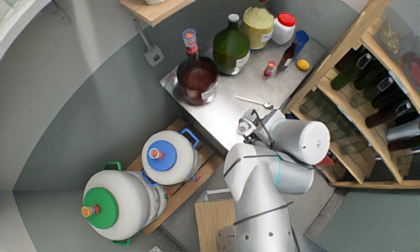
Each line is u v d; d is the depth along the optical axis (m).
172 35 0.676
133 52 0.581
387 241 0.535
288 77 0.886
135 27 0.500
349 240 0.834
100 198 0.636
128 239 0.710
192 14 0.658
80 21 0.323
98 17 0.362
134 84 0.720
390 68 0.401
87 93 0.526
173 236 1.418
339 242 0.906
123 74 0.622
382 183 0.810
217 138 0.797
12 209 0.309
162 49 0.697
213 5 0.701
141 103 0.866
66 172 0.665
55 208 0.563
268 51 0.937
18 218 0.314
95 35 0.399
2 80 0.202
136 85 0.736
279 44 0.936
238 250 0.228
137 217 0.693
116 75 0.594
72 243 0.501
